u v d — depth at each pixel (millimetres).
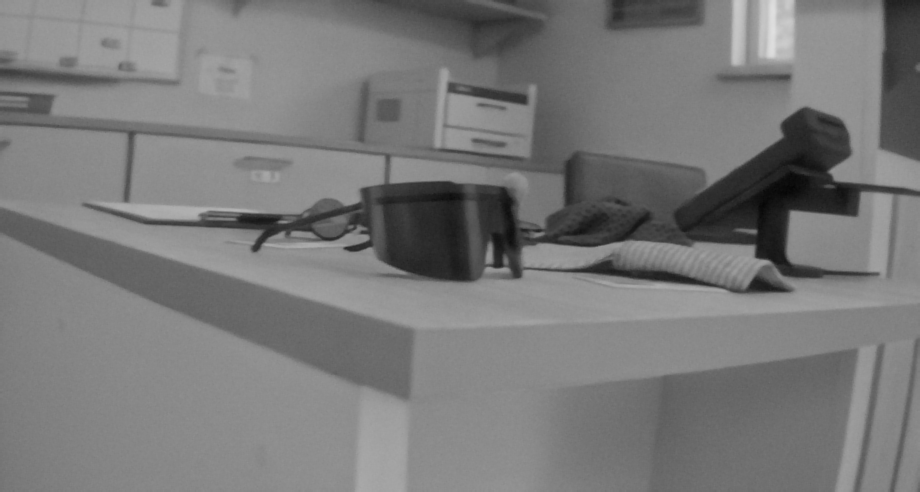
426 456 938
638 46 3082
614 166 1969
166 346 518
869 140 945
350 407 368
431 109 2930
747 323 472
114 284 594
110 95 2685
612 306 453
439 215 510
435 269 506
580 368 393
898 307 604
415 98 2996
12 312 855
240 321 442
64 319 693
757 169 828
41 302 755
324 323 382
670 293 547
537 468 1041
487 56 3595
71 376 678
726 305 501
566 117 3344
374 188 502
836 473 965
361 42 3232
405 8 3331
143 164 2288
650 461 1173
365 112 3276
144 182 2295
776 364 1038
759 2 2788
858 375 958
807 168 821
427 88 2949
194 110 2870
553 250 719
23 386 818
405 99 3038
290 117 3092
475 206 524
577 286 545
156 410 531
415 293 441
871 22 936
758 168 827
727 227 893
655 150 3026
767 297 573
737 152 2771
